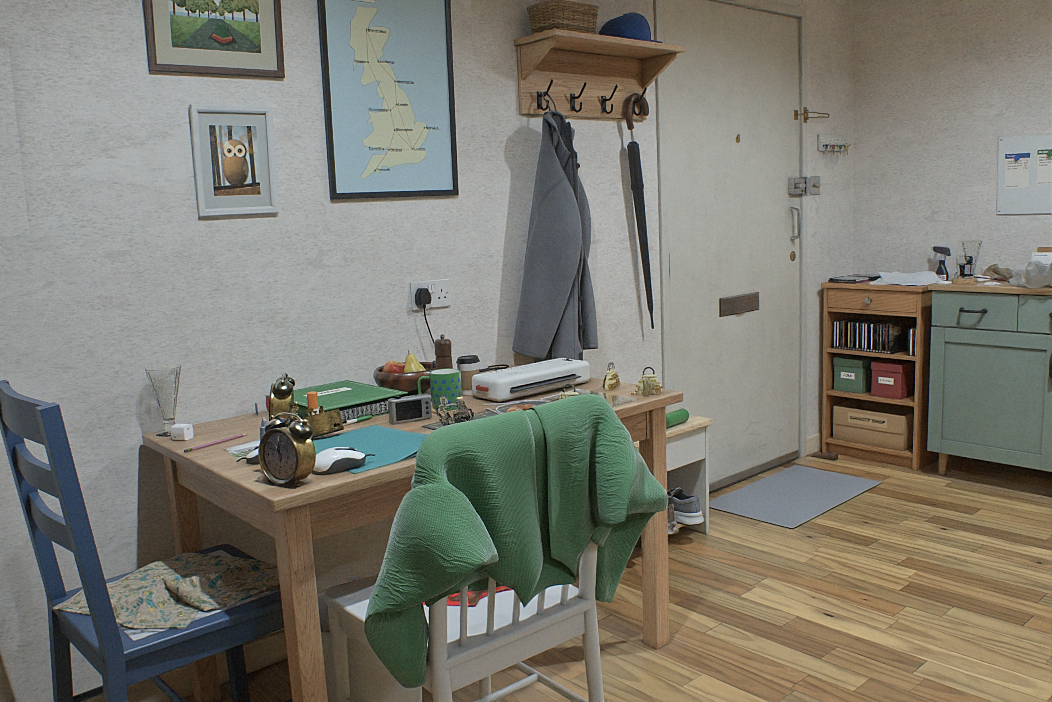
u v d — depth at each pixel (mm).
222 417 2357
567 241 2884
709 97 3577
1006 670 2279
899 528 3312
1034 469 3912
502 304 2962
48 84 2000
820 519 3451
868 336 4106
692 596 2834
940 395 3794
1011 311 3521
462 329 2861
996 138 3846
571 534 1656
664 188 3423
